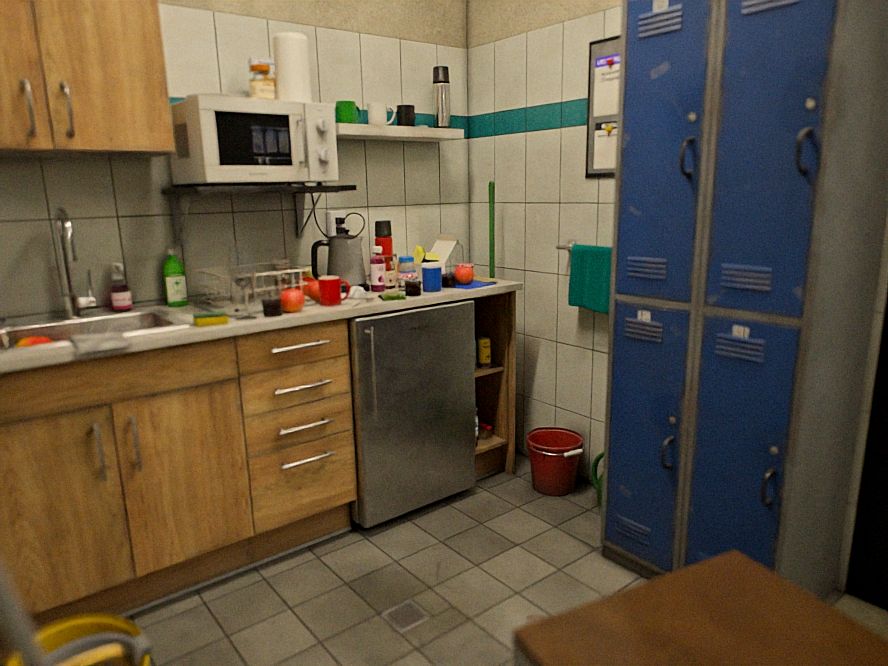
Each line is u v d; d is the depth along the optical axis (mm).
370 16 2625
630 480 2071
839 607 1937
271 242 2523
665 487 1968
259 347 2025
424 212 2956
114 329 2108
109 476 1811
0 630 1764
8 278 2008
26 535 1706
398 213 2869
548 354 2853
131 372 1800
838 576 2011
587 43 2430
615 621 1234
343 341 2213
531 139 2730
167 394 1873
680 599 1295
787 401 1631
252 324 1956
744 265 1663
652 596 1306
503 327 2736
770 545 1729
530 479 2830
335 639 1848
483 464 2844
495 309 2758
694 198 1742
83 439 1753
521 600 2003
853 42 1444
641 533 2070
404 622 1916
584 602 1987
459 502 2637
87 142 1836
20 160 1976
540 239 2781
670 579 1361
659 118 1786
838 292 1634
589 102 2455
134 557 1893
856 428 1890
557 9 2519
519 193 2836
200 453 1964
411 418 2408
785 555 1714
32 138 1754
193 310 2188
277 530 2252
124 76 1865
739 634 1191
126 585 1957
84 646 1443
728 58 1611
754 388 1694
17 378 1632
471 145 3034
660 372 1916
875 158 1635
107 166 2125
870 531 1916
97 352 1701
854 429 1881
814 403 1660
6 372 1616
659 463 1971
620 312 1996
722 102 1640
